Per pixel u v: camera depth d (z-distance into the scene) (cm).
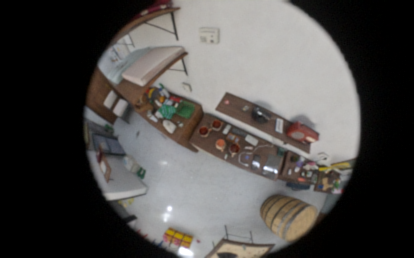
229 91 64.7
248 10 17.7
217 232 100.9
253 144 96.1
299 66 27.7
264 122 57.1
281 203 90.8
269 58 32.9
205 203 128.5
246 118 57.7
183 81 77.2
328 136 44.2
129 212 86.3
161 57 37.7
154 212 105.8
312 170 80.2
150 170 144.3
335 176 69.1
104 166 54.6
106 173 53.6
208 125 104.8
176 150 165.8
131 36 37.3
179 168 152.4
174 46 45.1
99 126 112.1
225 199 133.1
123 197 63.0
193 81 71.7
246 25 24.0
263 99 56.1
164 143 169.8
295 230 42.6
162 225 94.1
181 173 148.9
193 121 99.3
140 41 43.6
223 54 41.4
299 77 31.7
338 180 51.7
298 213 53.9
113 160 101.6
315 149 65.8
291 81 36.0
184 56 46.4
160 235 78.1
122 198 60.0
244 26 24.7
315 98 33.8
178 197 129.1
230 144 97.0
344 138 32.6
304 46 19.5
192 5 19.1
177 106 100.0
